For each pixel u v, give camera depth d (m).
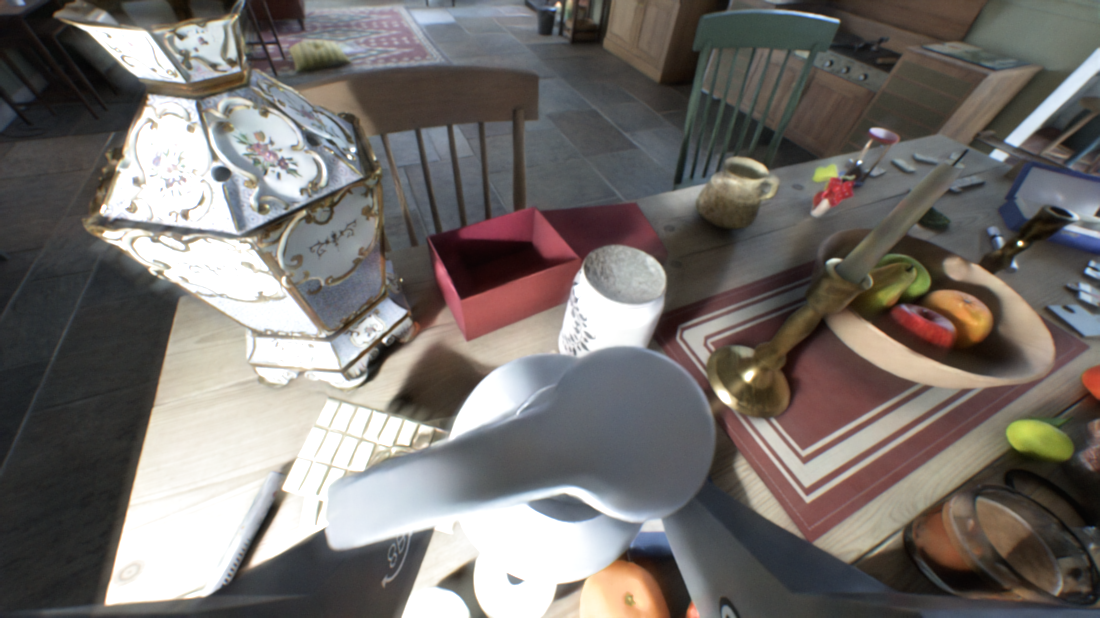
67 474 1.015
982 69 1.605
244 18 3.661
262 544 0.330
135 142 0.247
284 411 0.408
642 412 0.051
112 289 1.429
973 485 0.404
